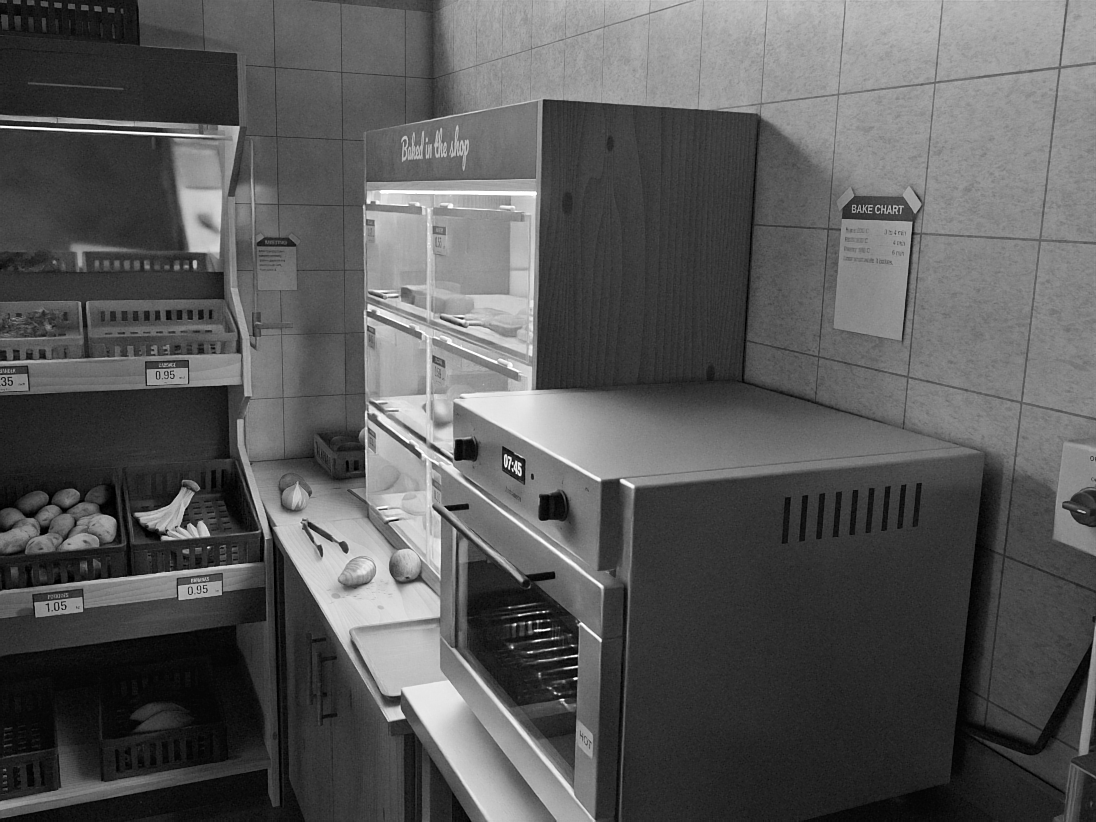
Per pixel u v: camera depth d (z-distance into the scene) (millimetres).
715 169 1769
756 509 1186
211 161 3013
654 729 1186
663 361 1799
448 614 1628
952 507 1308
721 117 1755
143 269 3077
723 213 1792
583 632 1180
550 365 1714
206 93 2687
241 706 3153
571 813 1239
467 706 1645
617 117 1680
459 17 3098
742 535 1185
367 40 3250
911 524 1285
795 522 1212
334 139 3266
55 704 2897
